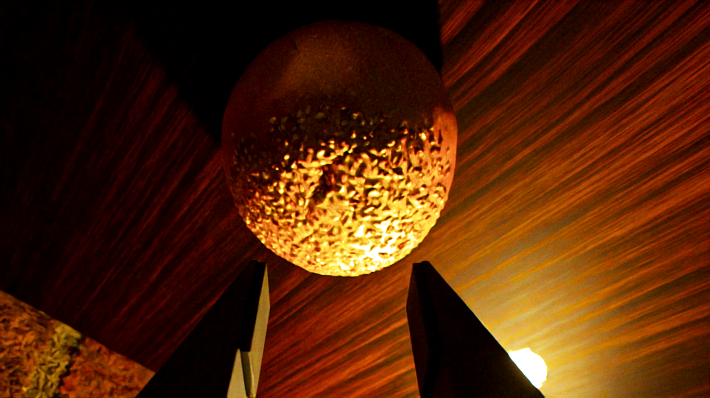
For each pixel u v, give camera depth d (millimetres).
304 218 152
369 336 244
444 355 91
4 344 253
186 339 96
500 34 138
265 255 212
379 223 150
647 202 170
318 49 129
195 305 244
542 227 183
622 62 141
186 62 155
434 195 151
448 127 142
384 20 139
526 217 181
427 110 135
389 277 212
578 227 181
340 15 139
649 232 178
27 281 247
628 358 230
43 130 181
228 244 211
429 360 95
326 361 264
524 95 149
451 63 145
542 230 184
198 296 238
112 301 250
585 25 136
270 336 254
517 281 204
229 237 208
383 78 130
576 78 144
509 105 151
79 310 260
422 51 143
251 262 117
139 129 175
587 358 234
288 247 166
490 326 227
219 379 88
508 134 158
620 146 157
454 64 145
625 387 246
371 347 250
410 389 273
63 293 251
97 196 200
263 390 295
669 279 193
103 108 171
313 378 278
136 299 247
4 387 246
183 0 143
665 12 135
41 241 224
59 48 158
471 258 199
